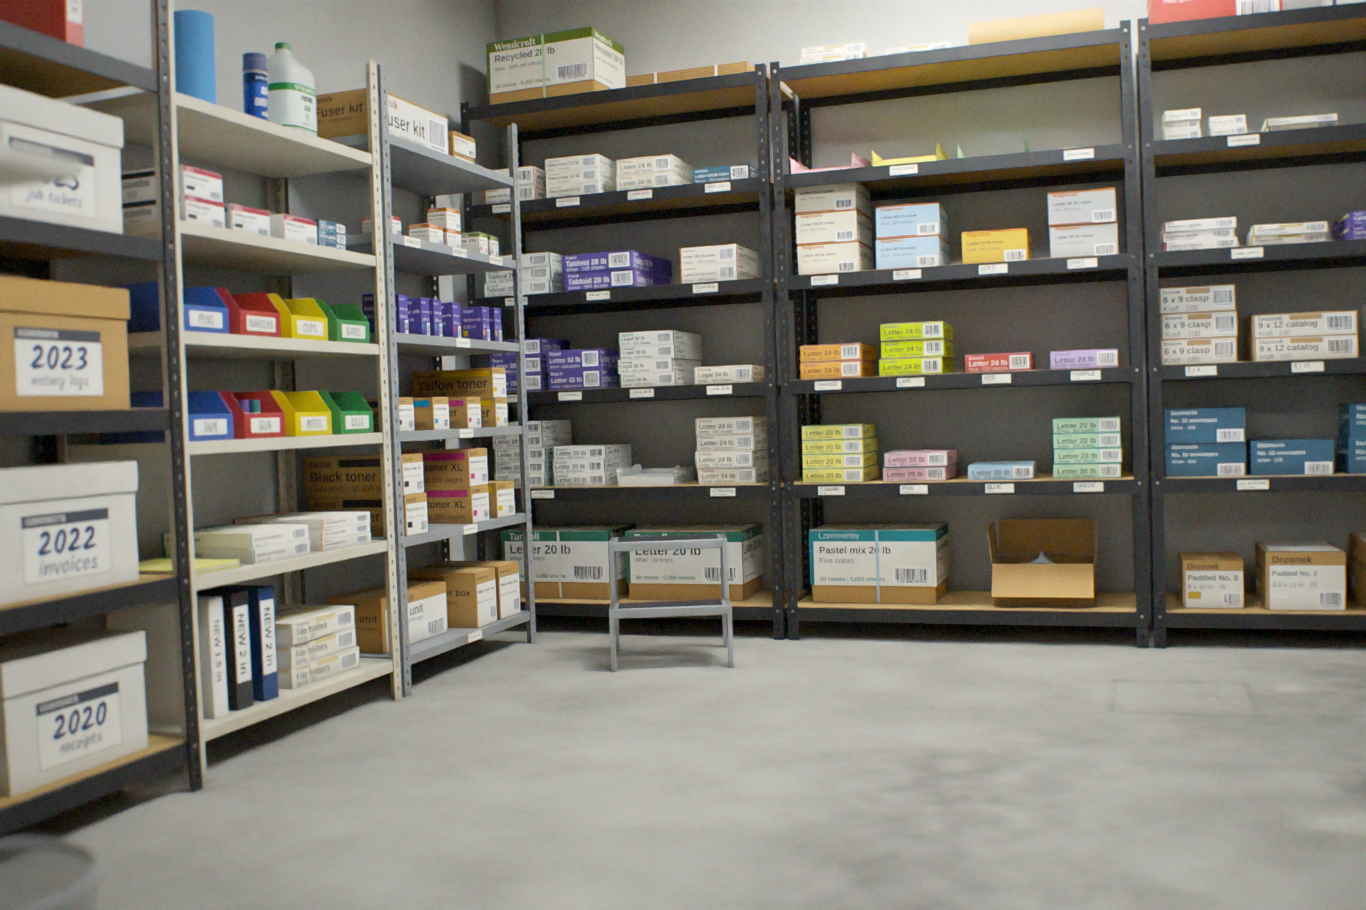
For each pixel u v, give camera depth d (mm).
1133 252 4077
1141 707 3329
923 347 4369
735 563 4691
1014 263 4209
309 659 3452
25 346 2493
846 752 3016
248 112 3351
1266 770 2716
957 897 2093
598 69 4799
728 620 4077
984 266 4241
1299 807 2459
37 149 2527
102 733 2662
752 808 2615
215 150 3410
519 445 4635
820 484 4462
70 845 1445
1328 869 2127
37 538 2513
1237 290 4414
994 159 4216
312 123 3547
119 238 2678
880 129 4811
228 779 2948
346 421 3569
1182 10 4072
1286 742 2927
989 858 2268
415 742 3249
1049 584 4263
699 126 5051
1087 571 4247
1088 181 4533
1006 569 4341
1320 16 3862
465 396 4477
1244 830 2346
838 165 4871
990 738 3088
